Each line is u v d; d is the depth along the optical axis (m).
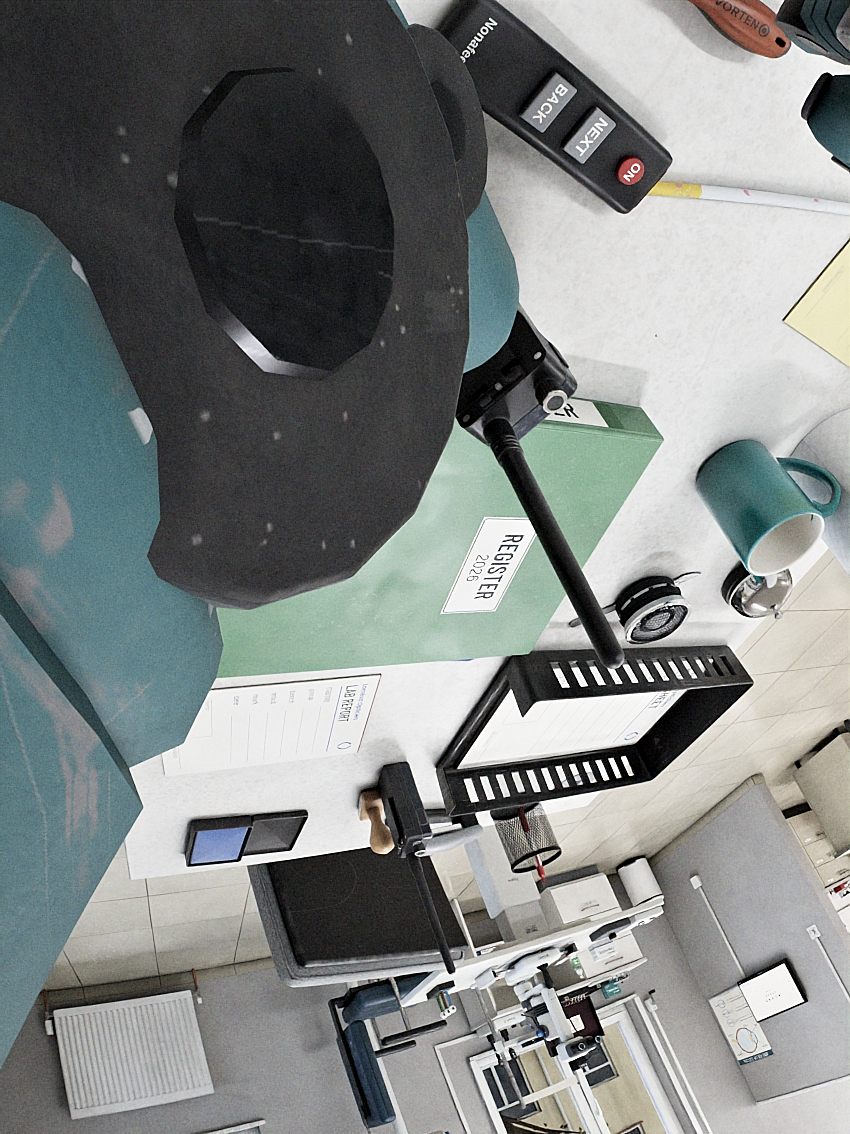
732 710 3.483
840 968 4.087
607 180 0.350
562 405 0.342
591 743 0.978
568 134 0.321
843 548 0.620
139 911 2.604
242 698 0.593
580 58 0.303
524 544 0.539
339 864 1.137
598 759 1.021
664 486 0.615
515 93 0.293
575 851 4.409
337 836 0.913
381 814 0.873
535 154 0.339
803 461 0.618
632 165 0.344
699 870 5.116
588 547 0.576
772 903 4.554
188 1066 3.081
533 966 2.278
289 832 0.839
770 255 0.456
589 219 0.384
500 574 0.557
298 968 0.940
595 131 0.320
